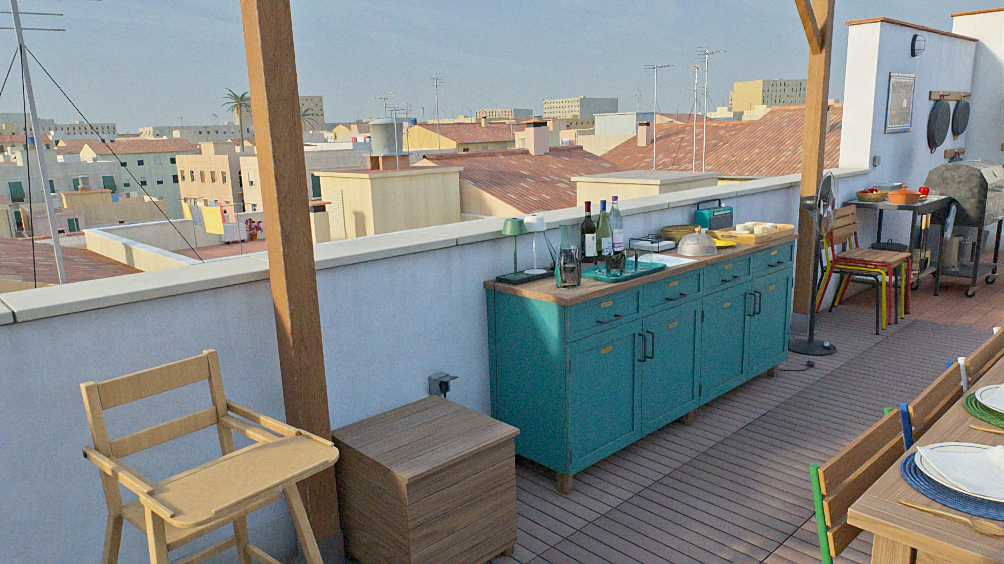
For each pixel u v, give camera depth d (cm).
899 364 436.2
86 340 199.9
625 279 296.0
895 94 611.8
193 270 233.4
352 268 257.4
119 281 219.1
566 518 276.8
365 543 241.1
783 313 408.4
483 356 310.4
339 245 275.2
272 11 203.2
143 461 215.5
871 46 577.0
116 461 178.9
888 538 138.1
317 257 249.7
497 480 242.3
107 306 200.1
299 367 225.4
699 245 356.2
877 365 435.6
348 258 252.5
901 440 180.1
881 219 619.6
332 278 252.3
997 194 589.3
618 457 326.2
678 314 327.4
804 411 370.7
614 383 300.9
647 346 313.1
